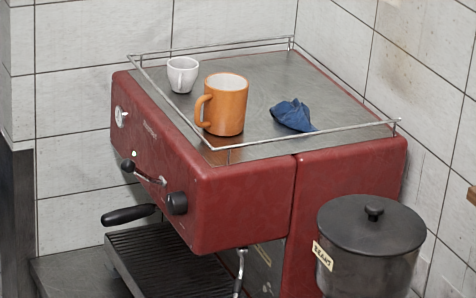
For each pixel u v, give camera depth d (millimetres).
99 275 2278
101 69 2171
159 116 1937
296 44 2346
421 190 1985
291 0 2301
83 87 2172
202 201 1784
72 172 2257
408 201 2031
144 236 2329
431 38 1883
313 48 2279
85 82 2168
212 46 2160
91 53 2143
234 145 1779
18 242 2276
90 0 2085
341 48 2174
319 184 1882
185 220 1847
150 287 2113
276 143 1874
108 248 2258
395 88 2014
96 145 2252
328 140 1899
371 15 2051
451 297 1934
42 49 2089
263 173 1812
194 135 1877
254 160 1816
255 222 1857
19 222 2253
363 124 1887
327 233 1552
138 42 2180
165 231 2302
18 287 2332
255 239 1876
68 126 2199
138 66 2034
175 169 1854
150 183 1983
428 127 1934
